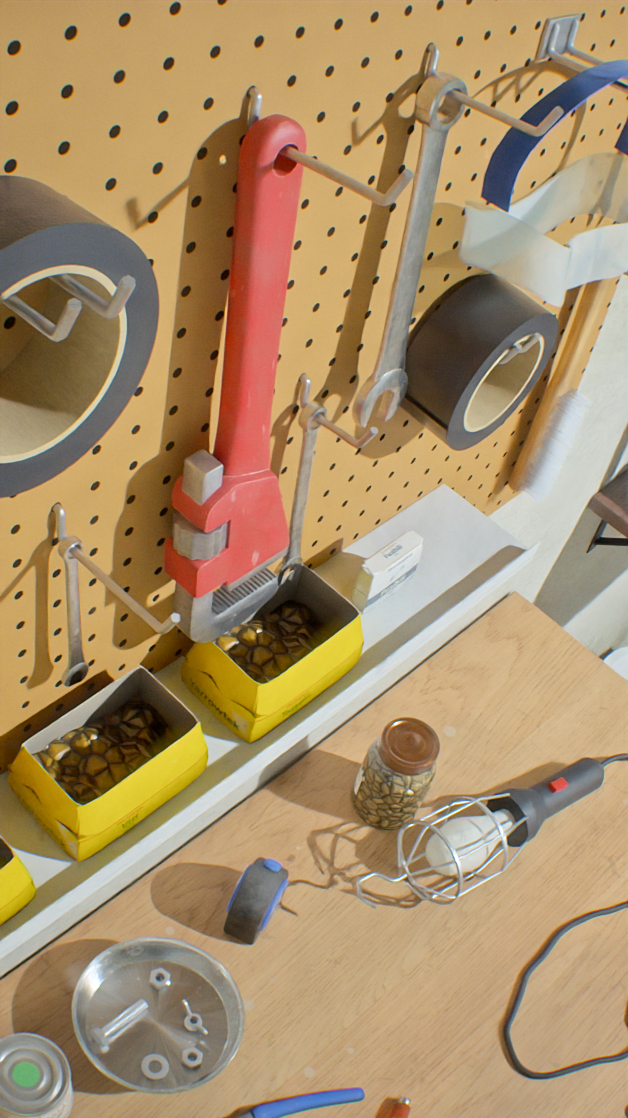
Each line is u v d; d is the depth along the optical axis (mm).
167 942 975
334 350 681
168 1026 946
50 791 647
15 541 566
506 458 1019
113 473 593
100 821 651
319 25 485
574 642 1340
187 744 684
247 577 682
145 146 459
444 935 1061
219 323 579
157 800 689
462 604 840
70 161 434
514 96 644
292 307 619
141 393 568
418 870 1106
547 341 774
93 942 1002
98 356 445
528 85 647
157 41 423
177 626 691
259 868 1011
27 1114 815
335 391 713
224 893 1059
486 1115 937
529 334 740
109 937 1008
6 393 457
